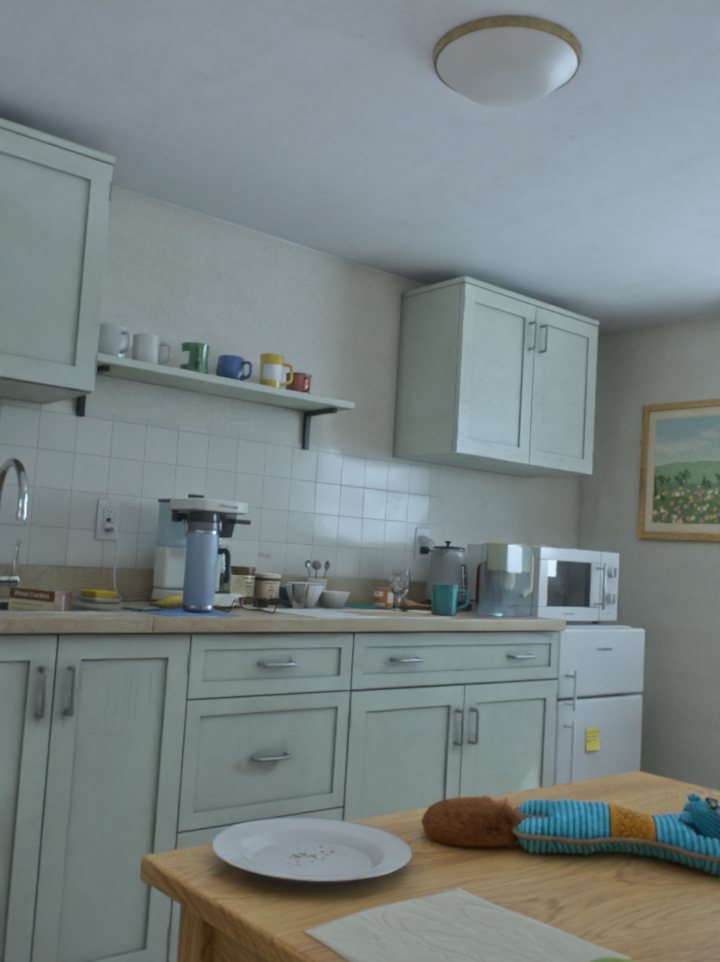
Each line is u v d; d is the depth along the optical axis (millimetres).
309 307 3232
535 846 1060
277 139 2405
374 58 1987
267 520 3096
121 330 2609
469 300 3261
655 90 2050
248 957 899
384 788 2608
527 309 3458
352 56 1984
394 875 967
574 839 1048
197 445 2934
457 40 1863
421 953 777
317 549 3225
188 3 1827
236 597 2638
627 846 1070
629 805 1317
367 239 3119
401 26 1862
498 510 3824
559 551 3314
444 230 2992
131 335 2595
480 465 3563
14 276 2259
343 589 3258
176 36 1947
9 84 2197
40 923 1980
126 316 2795
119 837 2105
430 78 2056
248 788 2326
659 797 1375
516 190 2640
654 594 3831
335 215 2917
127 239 2803
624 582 3946
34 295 2289
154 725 2166
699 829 1077
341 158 2496
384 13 1821
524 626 2953
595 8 1764
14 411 2572
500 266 3318
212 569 2372
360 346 3374
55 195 2329
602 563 3473
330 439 3277
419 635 2699
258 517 3073
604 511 4058
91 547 2704
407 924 837
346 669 2525
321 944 785
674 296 3551
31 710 1978
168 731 2180
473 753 2827
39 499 2611
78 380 2349
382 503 3419
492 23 1811
